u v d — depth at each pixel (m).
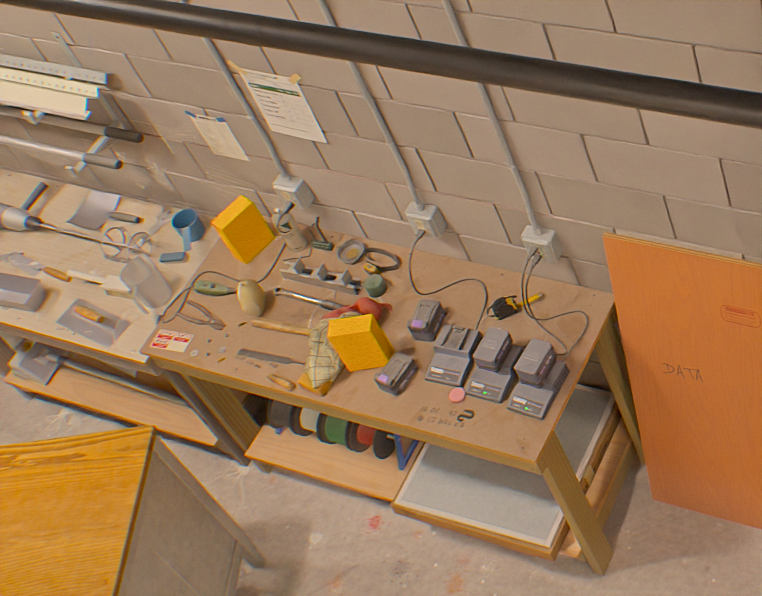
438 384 4.184
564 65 1.666
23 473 4.207
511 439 4.011
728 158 3.551
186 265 4.802
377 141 4.135
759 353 4.084
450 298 4.395
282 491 5.085
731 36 3.188
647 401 4.450
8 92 4.391
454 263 4.488
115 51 4.294
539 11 3.374
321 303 4.442
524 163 3.923
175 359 4.427
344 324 4.151
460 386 4.151
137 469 4.143
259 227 4.628
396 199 4.357
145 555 4.111
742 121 1.582
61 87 4.378
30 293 4.830
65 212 5.086
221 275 4.632
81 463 4.194
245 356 4.385
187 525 4.389
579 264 4.248
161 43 4.156
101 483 4.132
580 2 3.291
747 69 3.255
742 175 3.586
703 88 1.600
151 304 4.672
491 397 4.093
